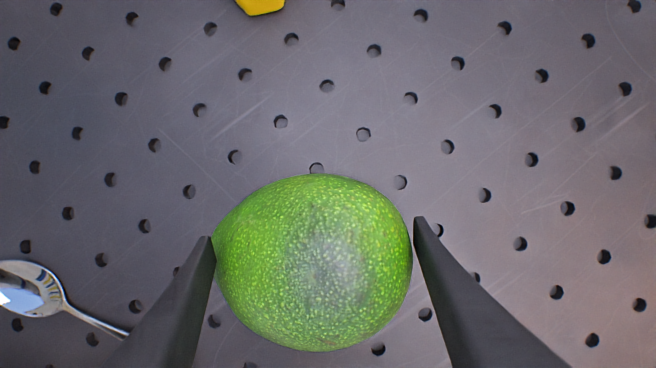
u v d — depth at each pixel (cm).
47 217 38.0
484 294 10.8
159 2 37.6
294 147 37.1
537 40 36.2
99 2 37.8
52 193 38.0
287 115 37.1
